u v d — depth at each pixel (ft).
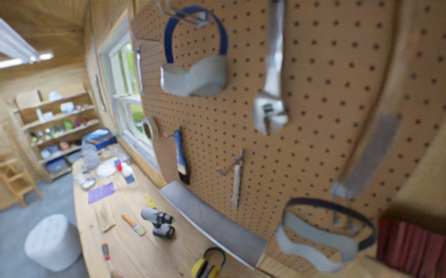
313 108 0.573
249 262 1.011
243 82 0.754
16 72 4.027
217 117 0.986
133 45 1.432
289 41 0.522
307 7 0.414
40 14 2.960
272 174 0.862
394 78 0.287
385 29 0.279
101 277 1.358
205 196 1.600
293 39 0.508
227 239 1.228
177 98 1.212
